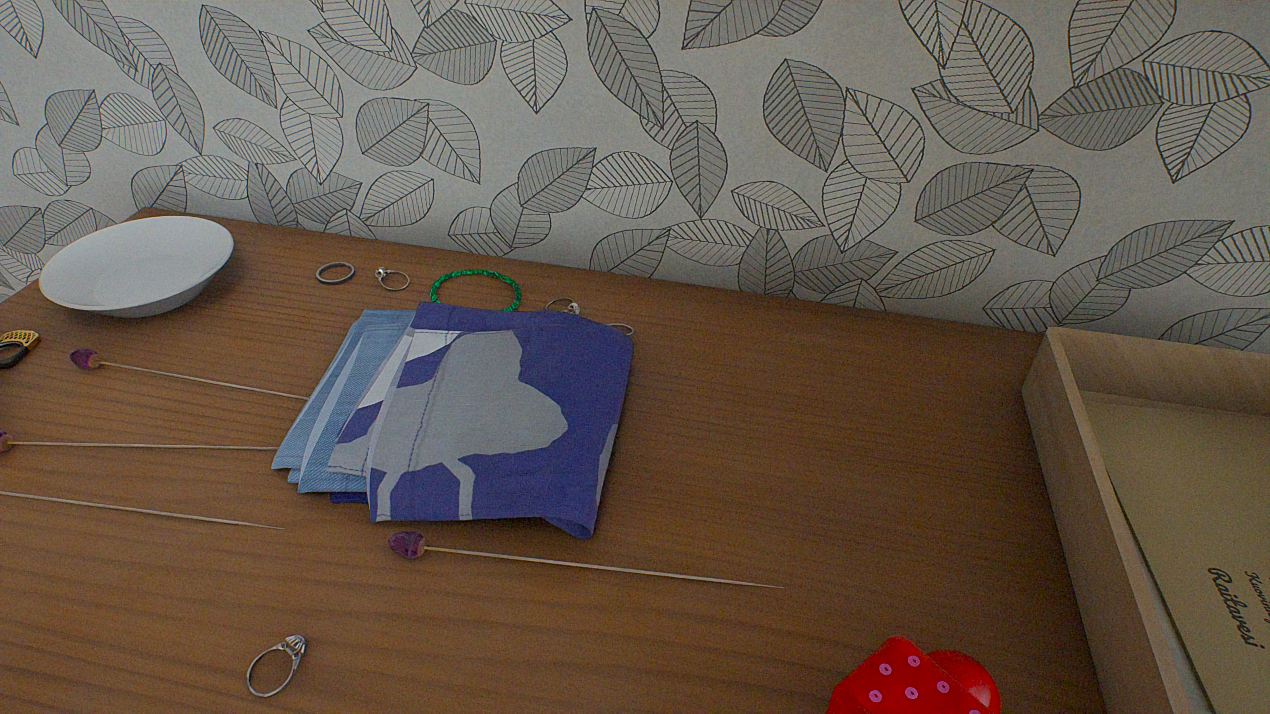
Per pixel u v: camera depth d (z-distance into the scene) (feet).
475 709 0.990
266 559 1.159
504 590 1.125
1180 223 1.438
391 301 1.672
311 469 1.247
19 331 1.545
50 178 1.995
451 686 1.012
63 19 1.704
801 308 1.679
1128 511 1.216
